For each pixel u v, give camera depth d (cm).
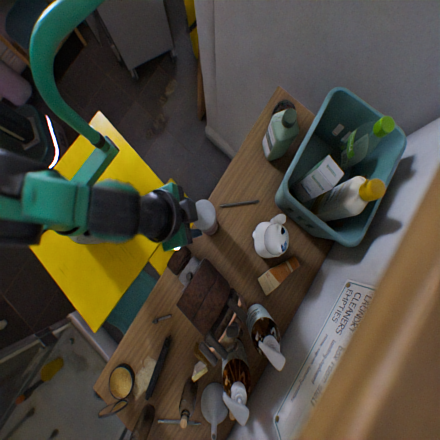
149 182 52.3
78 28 152.7
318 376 31.6
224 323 32.5
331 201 39.6
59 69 149.4
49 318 130.0
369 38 38.3
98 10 102.4
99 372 116.9
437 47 32.9
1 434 113.1
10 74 130.7
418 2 30.9
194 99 143.5
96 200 14.1
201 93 111.5
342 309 34.8
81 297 49.6
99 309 49.2
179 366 47.5
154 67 147.2
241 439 41.1
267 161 52.3
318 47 46.0
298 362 38.1
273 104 53.9
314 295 45.4
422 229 7.7
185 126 141.4
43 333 97.9
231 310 33.6
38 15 122.6
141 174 52.6
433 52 33.6
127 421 46.5
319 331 37.0
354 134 39.9
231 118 98.9
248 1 49.9
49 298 131.4
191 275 40.5
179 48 148.2
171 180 136.1
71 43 151.5
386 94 43.1
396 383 6.0
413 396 6.0
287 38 49.7
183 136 140.7
